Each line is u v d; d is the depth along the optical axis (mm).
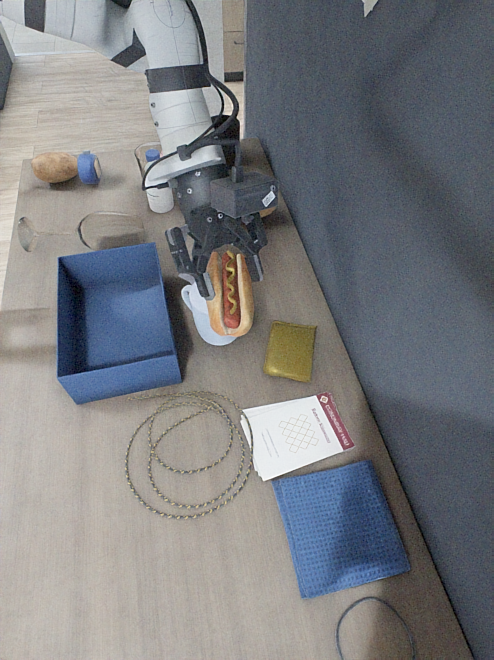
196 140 471
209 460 628
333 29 597
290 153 890
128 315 776
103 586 531
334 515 581
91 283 807
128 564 546
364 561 548
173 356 630
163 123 509
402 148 476
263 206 490
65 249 873
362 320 666
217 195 479
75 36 464
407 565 547
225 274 594
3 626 506
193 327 768
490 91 340
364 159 570
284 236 915
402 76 453
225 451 637
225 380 707
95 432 648
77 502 588
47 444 634
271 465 621
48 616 512
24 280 821
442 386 476
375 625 516
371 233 586
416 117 441
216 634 506
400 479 623
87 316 771
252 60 1073
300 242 906
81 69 3236
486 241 371
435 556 556
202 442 644
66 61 3304
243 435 652
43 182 999
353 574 541
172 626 509
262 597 529
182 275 701
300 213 891
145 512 583
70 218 929
